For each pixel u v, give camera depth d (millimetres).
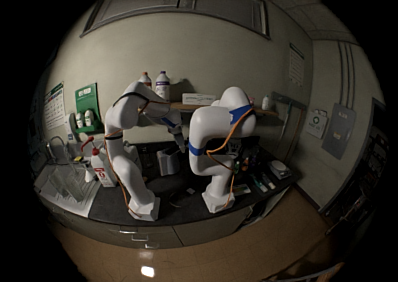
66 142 468
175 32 493
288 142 1495
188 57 628
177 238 550
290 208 1229
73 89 342
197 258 704
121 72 514
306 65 907
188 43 569
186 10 375
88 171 443
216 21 503
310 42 696
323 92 933
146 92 277
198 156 299
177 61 622
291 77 943
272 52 742
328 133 935
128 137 759
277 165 752
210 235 680
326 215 827
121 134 343
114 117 228
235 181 660
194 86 752
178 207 464
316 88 1040
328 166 985
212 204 441
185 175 679
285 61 821
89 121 495
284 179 670
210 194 474
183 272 532
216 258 713
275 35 634
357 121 432
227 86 823
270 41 672
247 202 512
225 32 575
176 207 462
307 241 630
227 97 280
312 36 563
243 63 753
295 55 797
